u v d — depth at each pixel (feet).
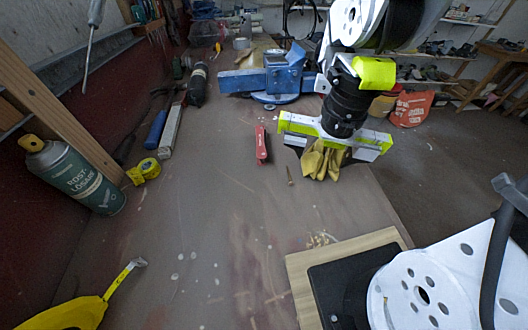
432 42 5.199
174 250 0.818
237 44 2.886
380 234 0.808
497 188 0.176
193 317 0.639
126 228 0.883
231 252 0.819
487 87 6.324
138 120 1.558
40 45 0.741
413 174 4.644
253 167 1.161
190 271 0.757
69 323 0.470
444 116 6.733
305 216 0.936
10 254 0.535
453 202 4.005
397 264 0.370
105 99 1.136
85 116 0.959
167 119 1.461
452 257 0.256
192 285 0.718
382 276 0.422
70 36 0.910
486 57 6.220
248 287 0.718
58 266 0.701
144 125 1.509
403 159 5.032
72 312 0.482
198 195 1.027
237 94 1.809
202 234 0.875
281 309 0.661
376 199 0.988
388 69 0.513
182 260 0.788
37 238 0.635
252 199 1.009
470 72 6.758
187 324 0.622
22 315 0.534
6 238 0.532
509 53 4.781
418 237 3.482
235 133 1.386
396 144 5.480
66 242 0.761
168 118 1.473
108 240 0.835
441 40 5.727
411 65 6.089
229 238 0.864
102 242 0.827
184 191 1.045
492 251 0.182
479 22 4.643
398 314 0.360
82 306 0.513
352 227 0.885
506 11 4.901
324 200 0.996
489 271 0.186
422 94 5.570
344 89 0.603
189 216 0.939
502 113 6.911
